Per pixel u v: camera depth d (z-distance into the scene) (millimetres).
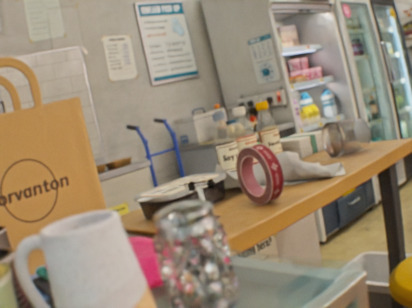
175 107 3145
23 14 2461
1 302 283
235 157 1080
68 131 698
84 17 2731
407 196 3530
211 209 399
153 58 3043
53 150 679
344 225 3138
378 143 1119
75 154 704
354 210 3213
